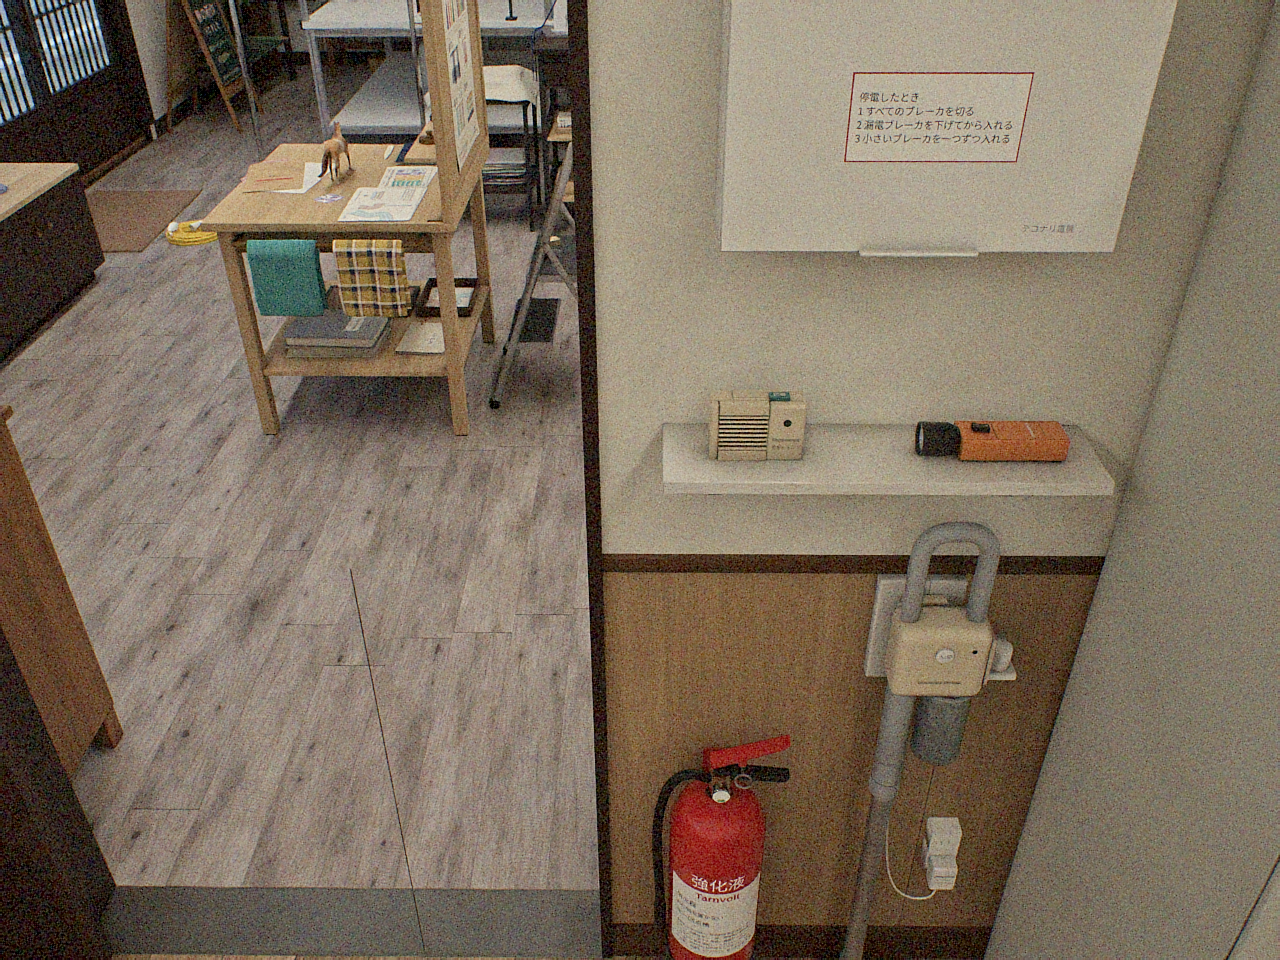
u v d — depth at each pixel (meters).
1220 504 1.129
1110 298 1.231
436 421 3.580
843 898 1.861
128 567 2.917
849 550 1.437
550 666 2.589
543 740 2.389
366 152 3.652
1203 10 1.059
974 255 1.081
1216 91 1.102
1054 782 1.587
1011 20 0.969
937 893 1.850
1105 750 1.410
